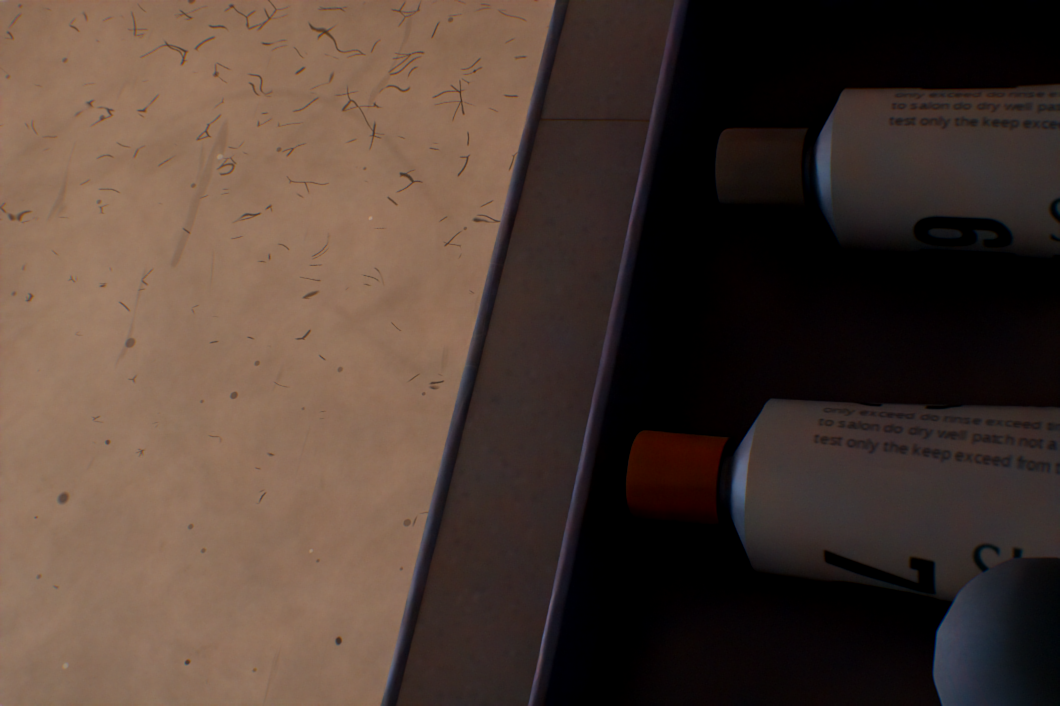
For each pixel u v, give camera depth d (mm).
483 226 1620
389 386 1592
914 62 476
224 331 1657
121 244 1720
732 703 433
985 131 433
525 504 468
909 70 475
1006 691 155
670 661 440
